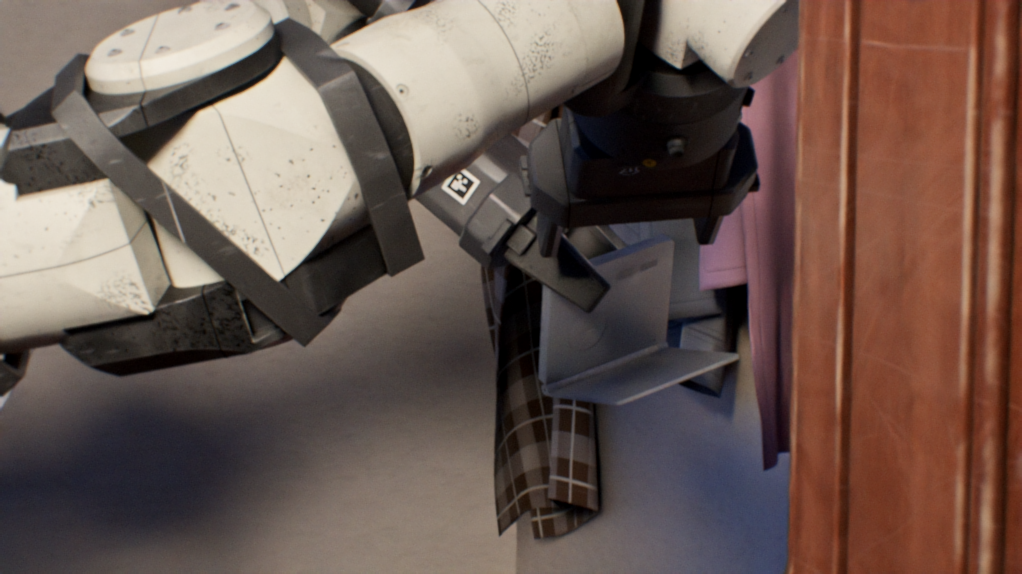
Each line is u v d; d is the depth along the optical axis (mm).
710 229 1294
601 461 2384
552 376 1393
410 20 973
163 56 913
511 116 992
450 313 2571
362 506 2557
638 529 2300
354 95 925
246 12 940
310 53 940
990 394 547
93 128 898
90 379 2440
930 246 564
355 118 928
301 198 931
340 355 2532
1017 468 546
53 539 2443
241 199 930
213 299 932
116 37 958
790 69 1879
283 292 935
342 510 2550
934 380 564
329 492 2543
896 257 580
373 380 2548
